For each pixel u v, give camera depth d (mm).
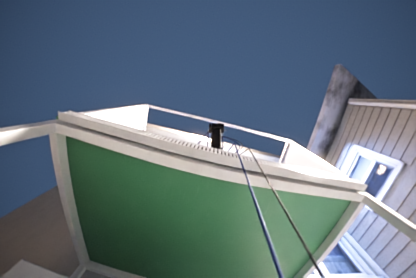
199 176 470
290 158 1156
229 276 646
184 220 527
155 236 560
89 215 542
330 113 2145
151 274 657
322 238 569
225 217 520
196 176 470
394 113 1330
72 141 443
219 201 498
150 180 478
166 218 527
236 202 499
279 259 606
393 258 1008
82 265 610
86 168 473
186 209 511
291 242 569
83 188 500
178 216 522
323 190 446
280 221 529
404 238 984
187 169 422
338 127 2352
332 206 513
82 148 450
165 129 2141
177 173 468
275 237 556
